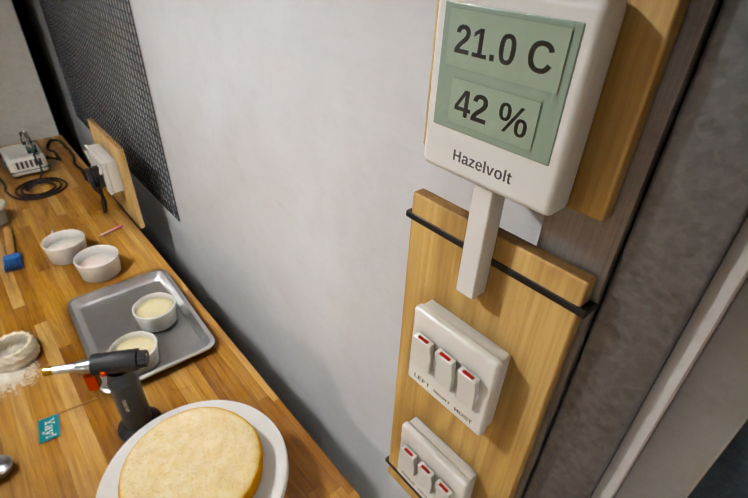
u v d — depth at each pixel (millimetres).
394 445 559
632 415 314
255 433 644
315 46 527
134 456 609
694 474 383
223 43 696
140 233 1215
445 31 271
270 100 649
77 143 2033
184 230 1218
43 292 1014
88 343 880
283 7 551
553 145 245
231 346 904
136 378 695
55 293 1013
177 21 795
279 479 620
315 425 971
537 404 352
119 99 1295
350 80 497
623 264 280
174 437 633
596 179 257
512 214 400
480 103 270
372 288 609
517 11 235
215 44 717
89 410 777
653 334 281
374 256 579
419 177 468
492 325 360
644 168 248
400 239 527
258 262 902
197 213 1079
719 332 327
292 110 615
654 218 258
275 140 679
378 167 511
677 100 228
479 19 251
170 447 621
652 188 253
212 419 657
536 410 355
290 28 555
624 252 278
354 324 683
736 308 314
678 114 232
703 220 240
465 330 374
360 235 588
